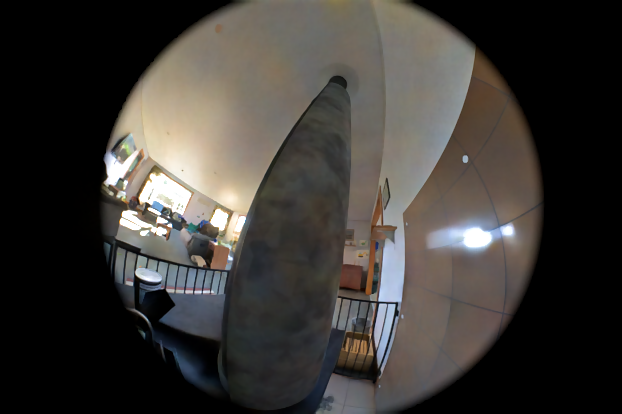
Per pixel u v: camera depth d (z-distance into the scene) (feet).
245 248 0.294
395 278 2.316
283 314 0.249
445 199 0.791
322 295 0.344
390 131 2.920
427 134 1.095
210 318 0.548
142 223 3.691
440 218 0.868
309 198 0.415
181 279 2.635
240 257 0.281
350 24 0.850
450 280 0.548
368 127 3.760
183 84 1.536
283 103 3.323
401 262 2.147
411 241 1.573
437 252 0.844
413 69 0.777
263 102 3.253
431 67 0.468
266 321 0.221
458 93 0.357
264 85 2.638
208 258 6.506
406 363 0.461
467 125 0.366
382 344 1.575
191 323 0.350
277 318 0.237
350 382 0.830
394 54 0.981
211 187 12.134
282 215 0.357
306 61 1.963
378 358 1.345
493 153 0.223
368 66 1.858
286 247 0.327
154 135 3.321
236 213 21.991
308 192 0.421
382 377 0.608
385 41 0.945
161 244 3.867
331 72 2.197
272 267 0.292
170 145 4.826
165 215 8.418
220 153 6.067
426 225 1.154
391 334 1.343
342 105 0.926
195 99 2.442
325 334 0.318
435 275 0.781
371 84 2.332
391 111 2.392
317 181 0.456
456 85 0.329
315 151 0.507
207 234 8.081
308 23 0.898
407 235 1.778
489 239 0.276
